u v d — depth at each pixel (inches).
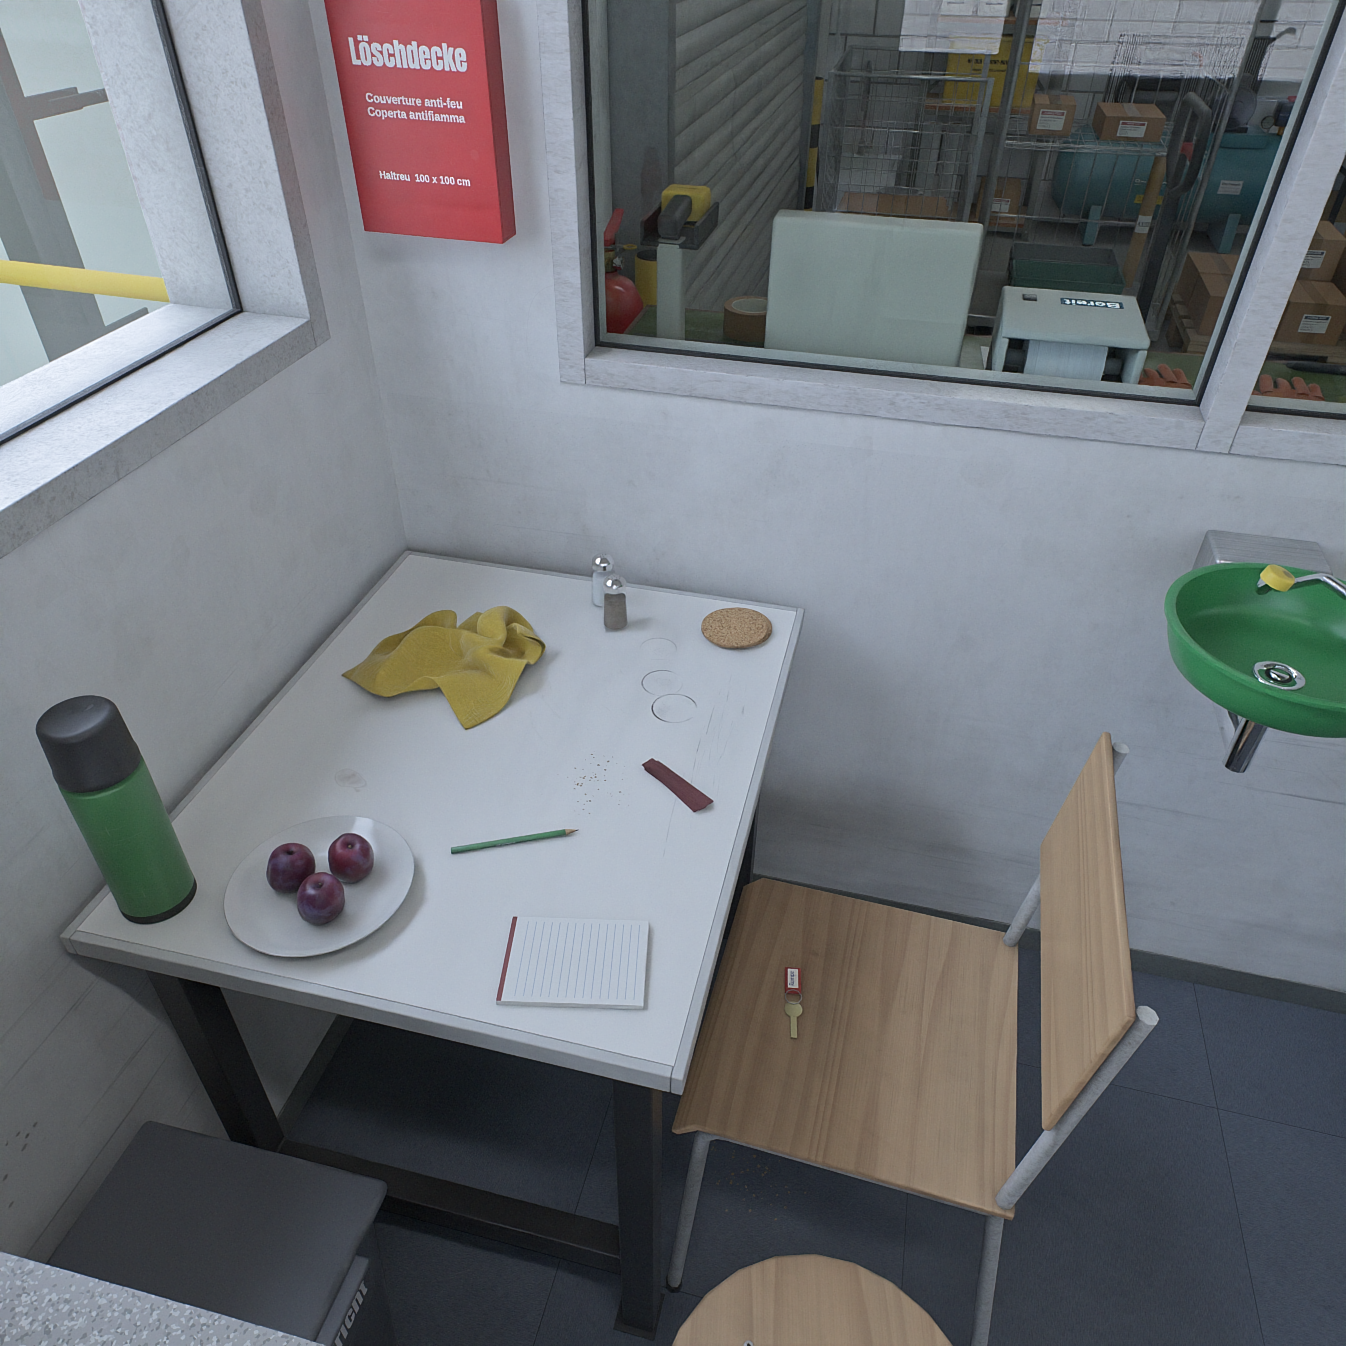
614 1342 56.79
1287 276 46.95
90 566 41.98
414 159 51.45
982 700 65.33
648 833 47.47
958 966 55.01
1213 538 54.16
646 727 53.44
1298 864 67.19
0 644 38.35
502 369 59.40
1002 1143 47.37
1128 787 66.72
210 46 46.74
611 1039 39.02
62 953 44.01
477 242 55.23
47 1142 45.10
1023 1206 62.90
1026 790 68.92
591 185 53.69
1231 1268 60.44
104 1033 47.45
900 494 58.11
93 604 42.46
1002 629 61.83
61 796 42.47
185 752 49.74
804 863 78.52
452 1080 68.80
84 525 41.34
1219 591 52.40
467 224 52.77
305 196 52.17
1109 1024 36.45
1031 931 76.71
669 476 60.98
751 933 56.51
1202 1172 64.81
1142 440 52.86
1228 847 67.72
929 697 66.19
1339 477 51.92
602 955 41.74
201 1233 44.52
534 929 42.73
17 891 41.06
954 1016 52.58
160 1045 51.65
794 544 61.73
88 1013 46.19
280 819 47.88
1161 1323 58.08
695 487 61.01
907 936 56.52
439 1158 64.66
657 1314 57.78
